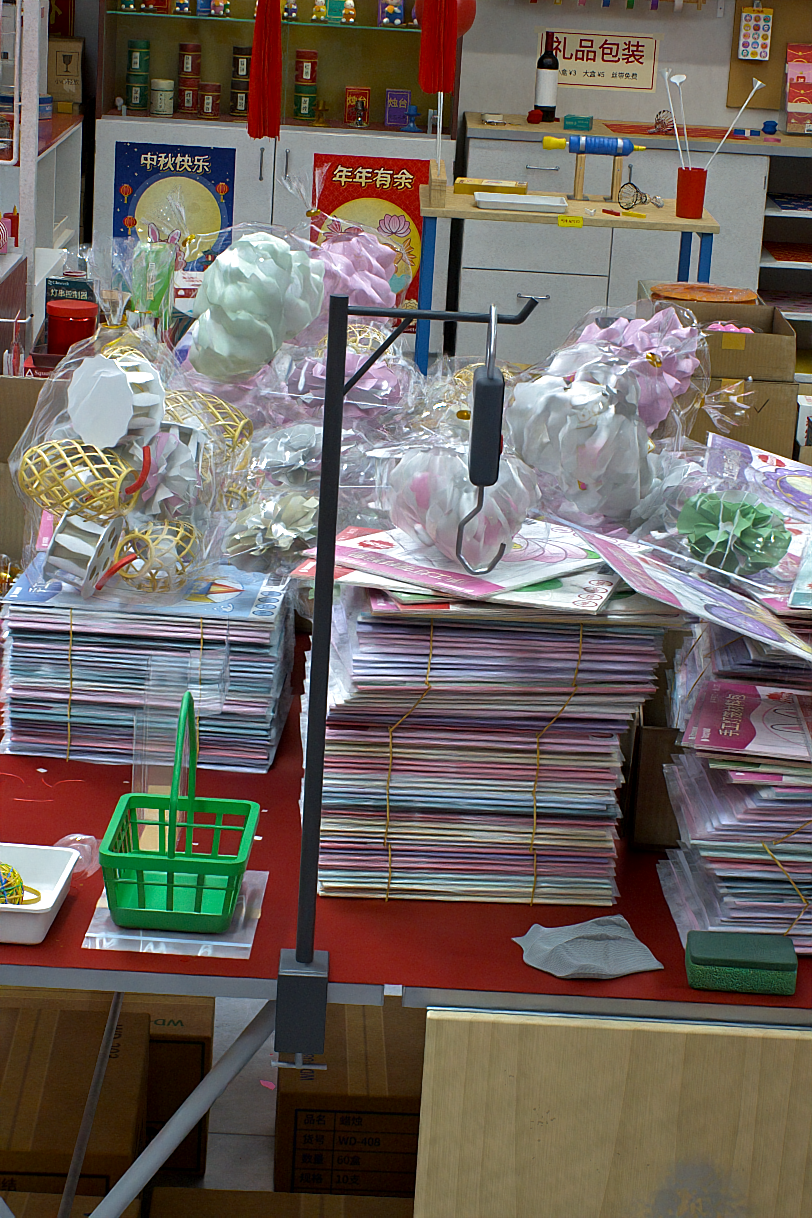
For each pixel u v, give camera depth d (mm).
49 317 4807
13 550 3484
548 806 2595
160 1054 3602
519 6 9522
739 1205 2450
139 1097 3303
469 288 9175
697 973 2445
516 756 2590
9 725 2965
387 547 2654
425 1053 2414
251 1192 3271
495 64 9574
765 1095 2423
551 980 2454
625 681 2573
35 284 5453
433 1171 2442
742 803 2507
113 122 9162
